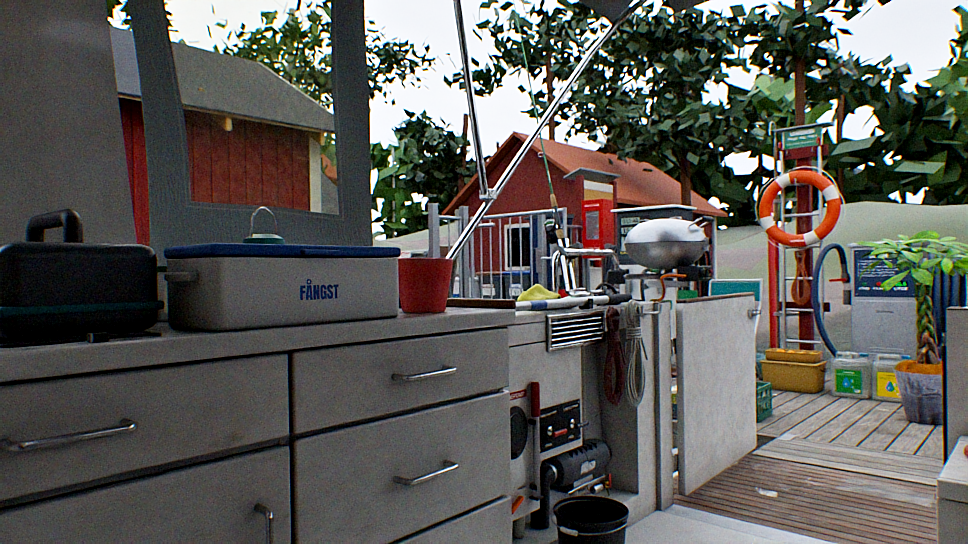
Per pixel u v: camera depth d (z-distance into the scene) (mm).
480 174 1949
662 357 2491
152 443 740
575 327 2075
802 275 5420
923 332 3811
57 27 1124
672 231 2643
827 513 2427
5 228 1086
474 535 1143
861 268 5005
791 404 4367
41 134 1116
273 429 854
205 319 821
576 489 2184
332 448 922
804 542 2174
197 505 778
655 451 2483
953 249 3733
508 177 2034
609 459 2363
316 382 903
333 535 922
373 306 991
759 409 3892
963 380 1845
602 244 6744
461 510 1119
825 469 2953
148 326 846
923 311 3797
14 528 642
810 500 2565
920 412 3755
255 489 834
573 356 2072
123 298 817
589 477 2263
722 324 2868
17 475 644
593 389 2471
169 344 745
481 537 1157
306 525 889
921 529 2266
